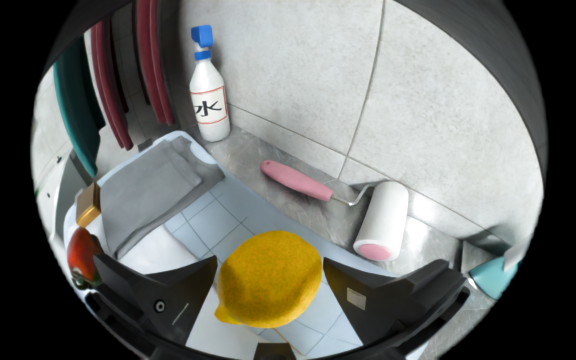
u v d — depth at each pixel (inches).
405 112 5.75
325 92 7.82
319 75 7.52
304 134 10.16
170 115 12.30
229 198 7.62
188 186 7.25
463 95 3.52
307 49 7.10
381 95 6.13
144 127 23.80
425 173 6.17
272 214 7.18
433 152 5.51
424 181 6.35
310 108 8.90
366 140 7.69
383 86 5.87
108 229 3.74
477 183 3.99
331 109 8.12
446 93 4.08
